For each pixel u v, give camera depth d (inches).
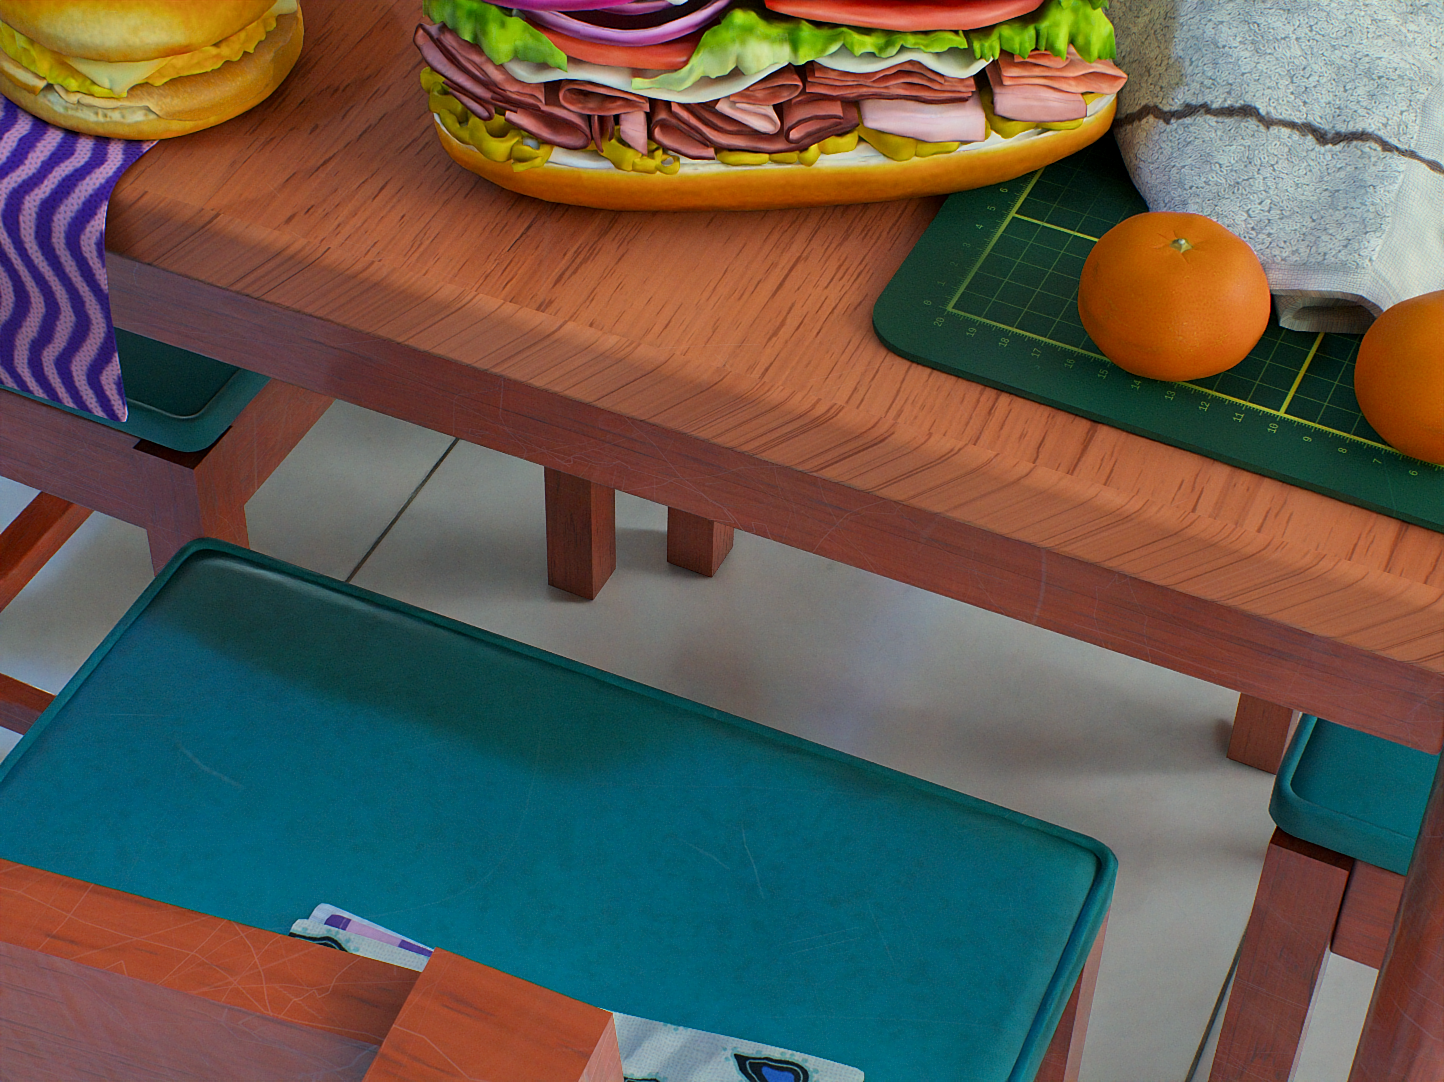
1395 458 30.45
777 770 42.70
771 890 41.05
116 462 50.14
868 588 70.67
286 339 36.67
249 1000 18.24
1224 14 33.03
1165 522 30.01
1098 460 30.54
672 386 31.74
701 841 41.75
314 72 35.38
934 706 67.86
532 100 32.09
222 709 43.10
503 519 72.19
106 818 41.66
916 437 30.81
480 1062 17.70
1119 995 61.85
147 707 43.26
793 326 32.04
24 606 69.63
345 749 42.58
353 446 74.03
